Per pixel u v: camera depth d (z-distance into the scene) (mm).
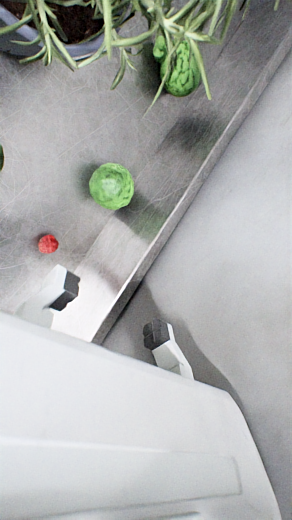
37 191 265
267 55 304
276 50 300
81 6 150
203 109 330
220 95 323
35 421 71
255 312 211
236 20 363
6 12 131
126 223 315
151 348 175
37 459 68
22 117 231
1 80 212
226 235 260
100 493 75
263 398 182
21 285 291
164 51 280
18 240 270
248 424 180
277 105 299
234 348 208
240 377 196
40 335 88
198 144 304
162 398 116
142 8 128
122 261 288
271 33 319
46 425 72
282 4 332
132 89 294
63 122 257
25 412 70
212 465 119
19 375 75
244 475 128
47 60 138
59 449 73
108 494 76
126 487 82
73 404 82
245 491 122
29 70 223
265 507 118
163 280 280
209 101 331
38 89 232
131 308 289
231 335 214
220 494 112
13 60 213
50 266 307
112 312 271
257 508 116
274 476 161
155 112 327
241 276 232
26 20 123
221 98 319
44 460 69
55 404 78
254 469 133
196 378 215
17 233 267
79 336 275
